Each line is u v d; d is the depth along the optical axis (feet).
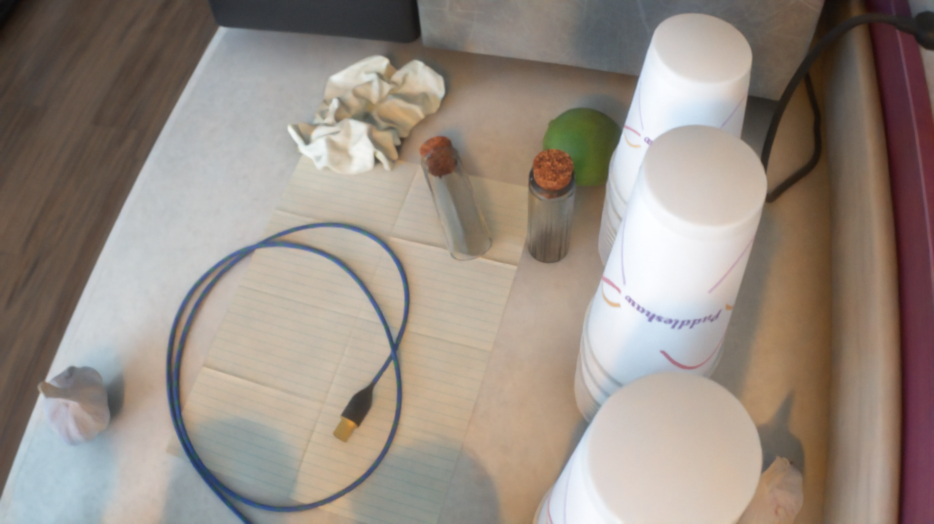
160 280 2.097
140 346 1.994
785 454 1.757
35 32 7.260
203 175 2.277
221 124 2.377
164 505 1.766
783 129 2.259
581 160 2.039
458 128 2.312
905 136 1.715
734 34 1.474
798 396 1.830
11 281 5.682
